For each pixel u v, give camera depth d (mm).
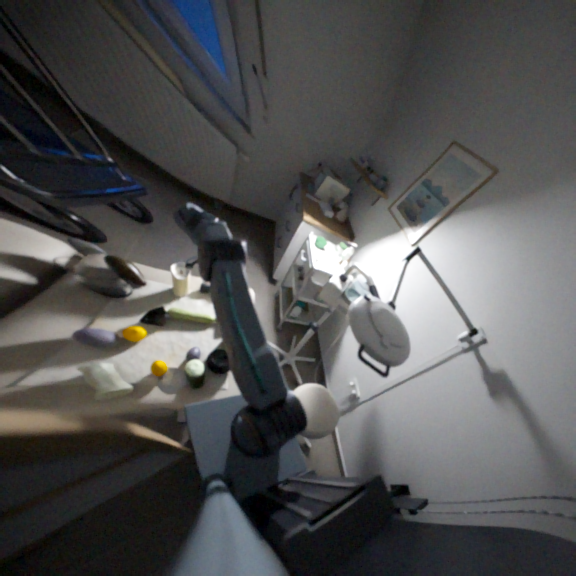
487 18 914
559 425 593
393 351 502
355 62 1321
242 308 357
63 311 492
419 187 1165
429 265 823
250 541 90
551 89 678
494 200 800
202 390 663
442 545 640
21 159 866
